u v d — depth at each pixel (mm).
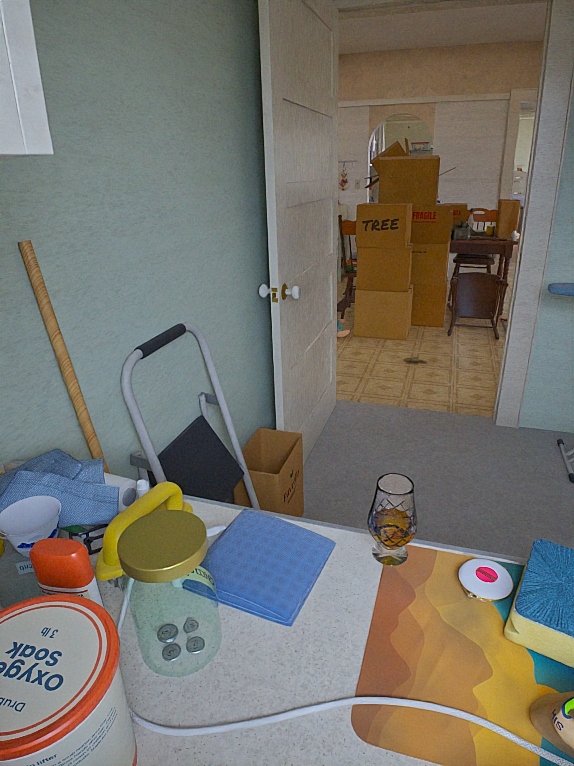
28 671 334
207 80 1401
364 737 423
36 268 855
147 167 1179
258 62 1725
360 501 2184
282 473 1760
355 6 2189
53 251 926
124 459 1217
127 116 1084
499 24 4515
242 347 1866
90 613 382
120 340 1155
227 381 1766
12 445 879
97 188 1021
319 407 2653
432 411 2965
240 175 1688
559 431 2689
